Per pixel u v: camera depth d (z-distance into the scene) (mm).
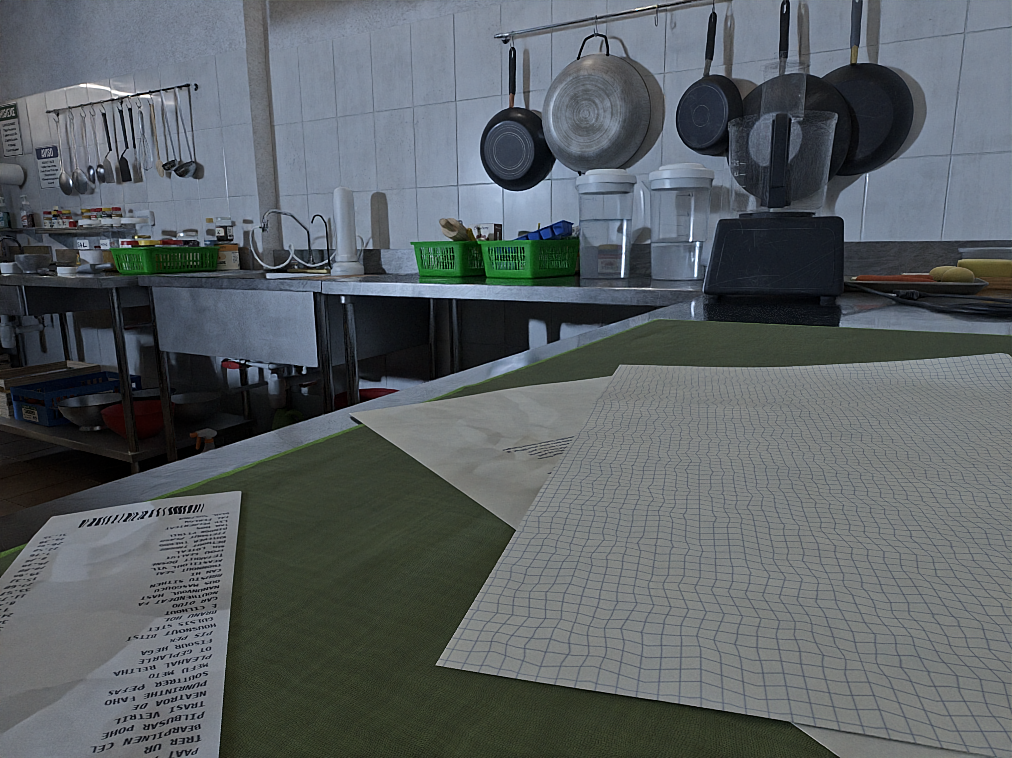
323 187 2914
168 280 2444
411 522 264
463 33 2456
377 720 156
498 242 2032
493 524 262
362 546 245
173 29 3058
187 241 2828
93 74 3399
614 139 2136
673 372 552
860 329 808
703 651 177
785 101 1869
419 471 324
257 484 310
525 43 2346
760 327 838
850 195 1945
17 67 3715
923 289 1313
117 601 207
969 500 276
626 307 2338
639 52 2163
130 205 3436
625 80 2091
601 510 269
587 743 148
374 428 399
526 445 361
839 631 185
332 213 2915
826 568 221
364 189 2806
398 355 2876
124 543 249
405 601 207
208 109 3034
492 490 296
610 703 160
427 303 2634
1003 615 193
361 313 2303
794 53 1950
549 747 147
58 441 2900
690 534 247
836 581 212
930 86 1807
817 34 1914
